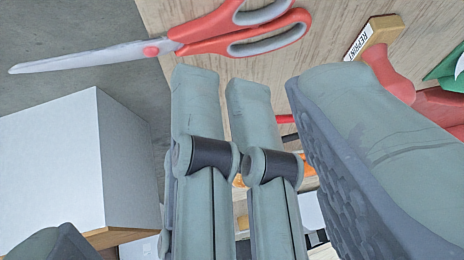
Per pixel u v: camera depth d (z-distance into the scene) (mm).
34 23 1290
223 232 92
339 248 61
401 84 254
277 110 401
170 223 155
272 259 96
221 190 98
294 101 53
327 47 293
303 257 99
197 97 123
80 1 1244
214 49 239
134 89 1898
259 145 120
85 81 1715
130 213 1735
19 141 1752
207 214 92
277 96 364
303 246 104
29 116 1795
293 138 494
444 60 374
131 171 1884
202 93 125
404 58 351
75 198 1566
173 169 104
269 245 99
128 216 1706
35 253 57
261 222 103
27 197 1624
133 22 1409
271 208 104
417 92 450
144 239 4355
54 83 1669
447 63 381
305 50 289
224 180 103
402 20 263
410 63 366
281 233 99
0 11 1206
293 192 113
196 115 115
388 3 255
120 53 222
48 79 1628
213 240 88
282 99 374
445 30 316
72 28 1359
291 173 113
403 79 257
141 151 2093
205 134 108
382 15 265
